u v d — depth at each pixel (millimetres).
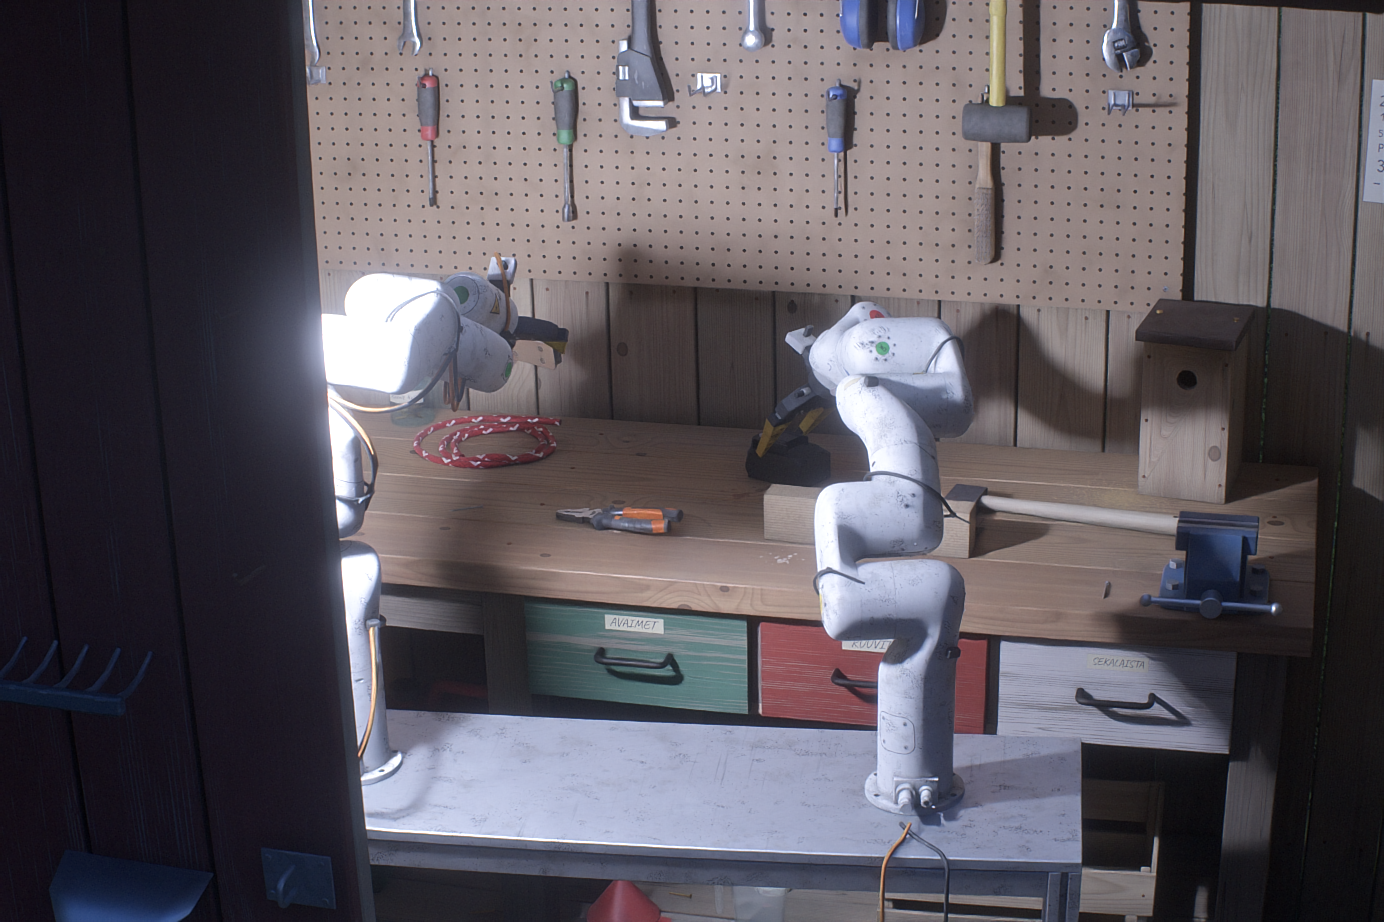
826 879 2881
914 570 2883
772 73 3671
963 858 2845
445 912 3749
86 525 1825
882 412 2990
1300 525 3460
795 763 3086
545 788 3036
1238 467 3633
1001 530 3474
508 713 3524
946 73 3603
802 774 3058
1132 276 3638
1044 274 3672
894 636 2891
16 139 1725
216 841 1899
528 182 3831
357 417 3994
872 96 3644
